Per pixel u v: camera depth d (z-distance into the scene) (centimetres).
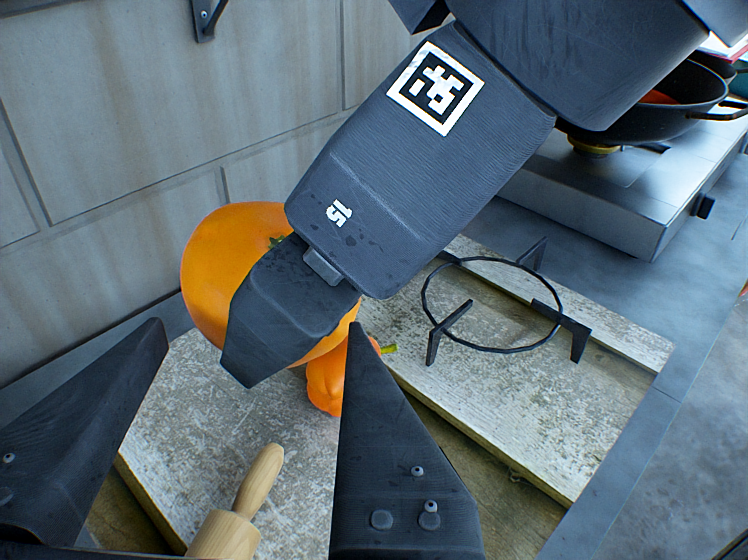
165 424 52.3
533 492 46.8
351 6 71.8
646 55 9.3
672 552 115.7
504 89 9.8
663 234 67.6
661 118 66.7
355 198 9.7
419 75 9.6
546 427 52.4
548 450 50.2
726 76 98.0
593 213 73.9
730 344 169.0
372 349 14.9
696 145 87.5
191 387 56.1
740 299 187.1
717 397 151.6
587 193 73.5
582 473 48.2
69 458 11.3
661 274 72.4
